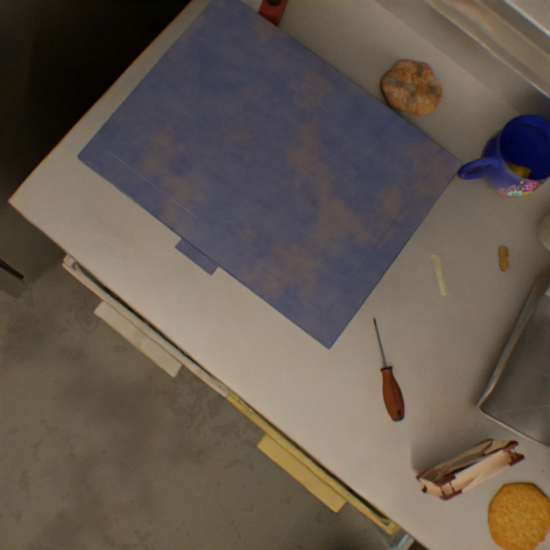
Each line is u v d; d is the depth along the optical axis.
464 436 1.088
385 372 1.077
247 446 1.944
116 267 1.097
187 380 1.963
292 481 1.936
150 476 1.914
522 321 1.061
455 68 1.189
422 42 1.193
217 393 1.962
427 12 1.129
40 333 1.957
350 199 1.018
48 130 1.327
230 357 1.085
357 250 1.006
